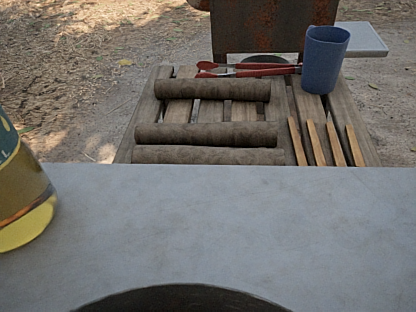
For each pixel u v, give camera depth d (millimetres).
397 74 1835
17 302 224
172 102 766
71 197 293
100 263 243
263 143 613
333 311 211
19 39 2439
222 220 267
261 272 233
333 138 629
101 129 1577
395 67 1893
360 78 1820
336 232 254
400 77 1811
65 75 1996
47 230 267
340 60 702
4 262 248
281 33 1012
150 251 249
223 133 610
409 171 298
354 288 221
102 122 1619
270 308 175
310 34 729
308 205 274
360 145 628
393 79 1798
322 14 963
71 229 267
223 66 861
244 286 226
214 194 288
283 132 667
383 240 247
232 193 288
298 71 824
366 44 1121
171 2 2895
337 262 236
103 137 1531
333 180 294
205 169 311
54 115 1685
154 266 240
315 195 282
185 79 748
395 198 276
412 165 1315
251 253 244
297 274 230
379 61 1953
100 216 276
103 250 251
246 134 607
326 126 660
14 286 233
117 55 2163
